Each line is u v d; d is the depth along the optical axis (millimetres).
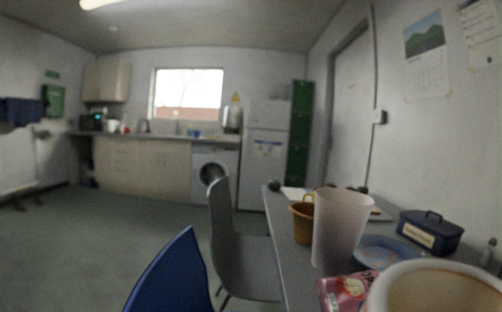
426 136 682
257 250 915
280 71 2852
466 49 389
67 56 2252
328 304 249
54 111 2133
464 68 425
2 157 1429
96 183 2760
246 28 2246
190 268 393
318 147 2215
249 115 2350
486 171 362
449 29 446
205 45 2846
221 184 877
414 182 747
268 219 662
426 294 143
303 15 1797
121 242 1513
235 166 2538
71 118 2591
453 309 112
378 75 1057
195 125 3035
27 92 1694
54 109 2127
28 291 671
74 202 2110
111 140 2548
